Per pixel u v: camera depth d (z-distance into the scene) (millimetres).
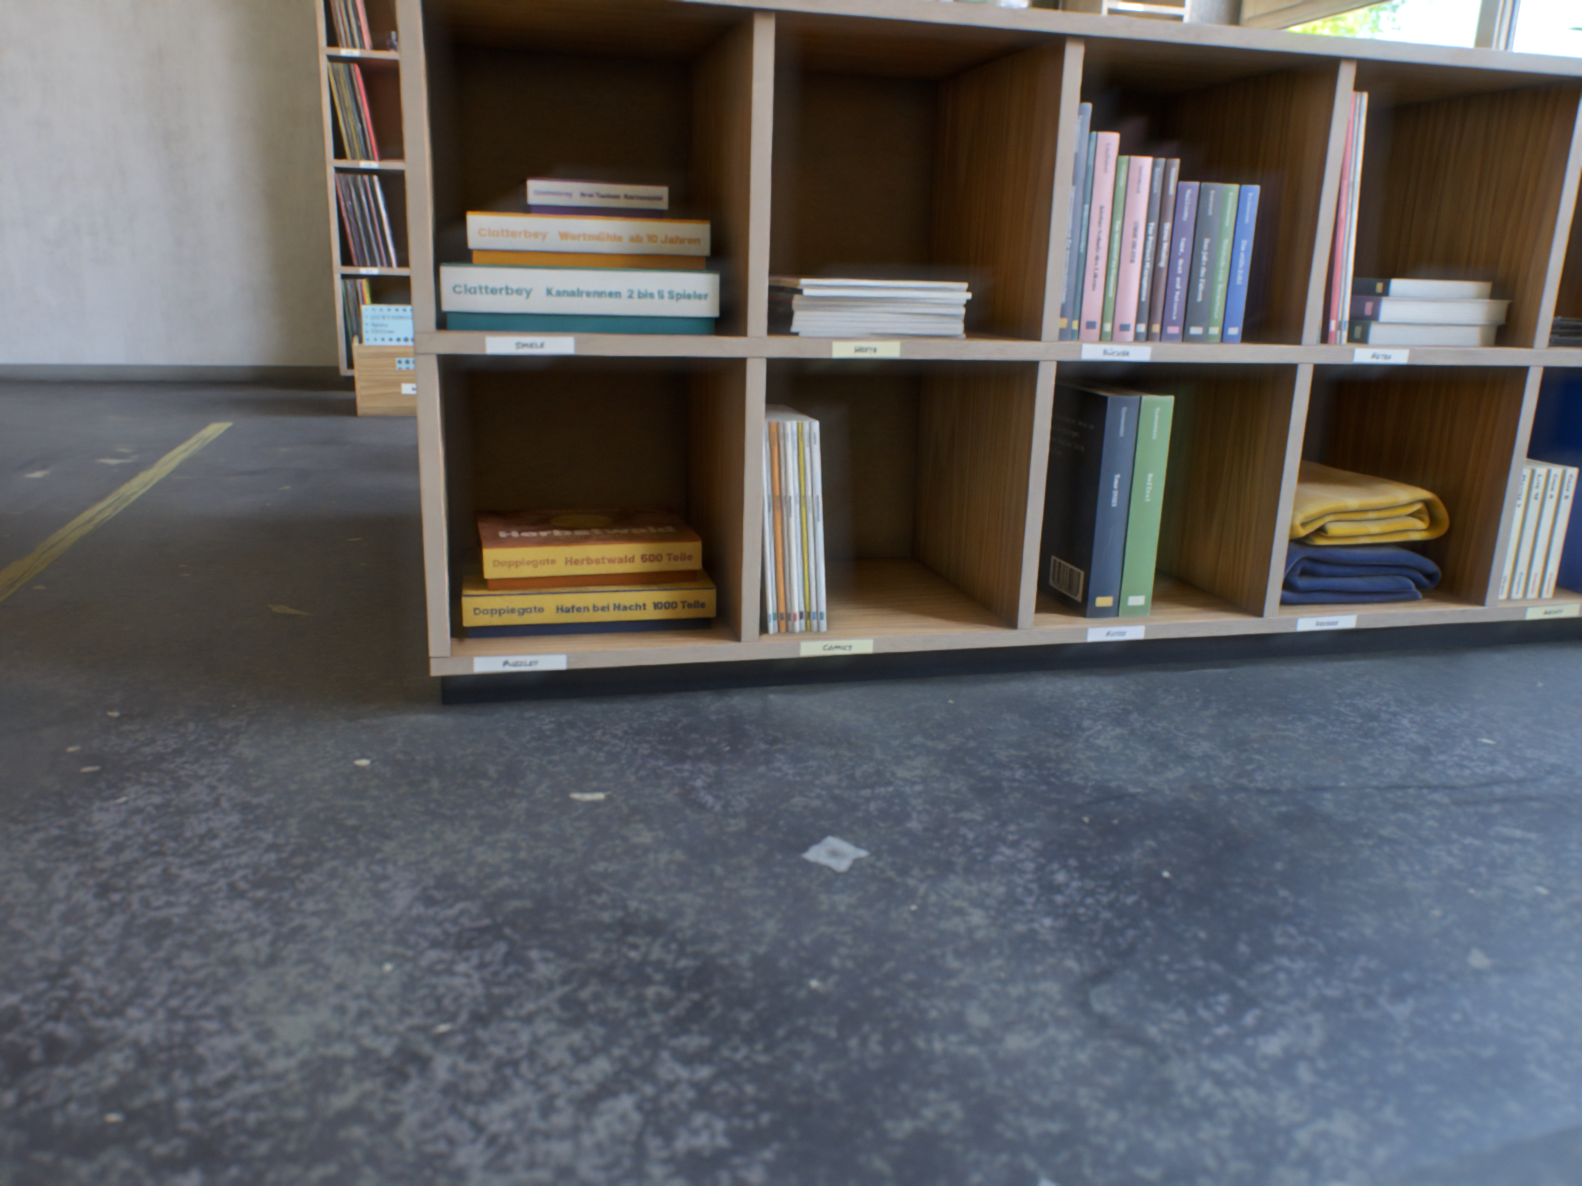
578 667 1417
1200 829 1174
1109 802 1227
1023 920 1001
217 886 1014
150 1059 798
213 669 1527
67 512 2368
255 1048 812
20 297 4410
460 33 1471
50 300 4436
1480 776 1320
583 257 1384
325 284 4647
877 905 1017
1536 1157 748
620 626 1483
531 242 1362
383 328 4053
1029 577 1533
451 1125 747
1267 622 1639
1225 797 1247
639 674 1481
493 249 1358
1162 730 1423
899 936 971
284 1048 813
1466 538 1751
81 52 4259
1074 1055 831
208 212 4486
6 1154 712
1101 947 965
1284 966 946
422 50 1222
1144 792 1253
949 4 1311
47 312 4444
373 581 1950
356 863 1059
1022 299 1497
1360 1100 795
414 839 1105
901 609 1622
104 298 4477
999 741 1375
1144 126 1823
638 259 1399
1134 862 1105
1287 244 1560
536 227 1359
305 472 2858
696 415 1688
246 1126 740
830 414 1821
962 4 1314
